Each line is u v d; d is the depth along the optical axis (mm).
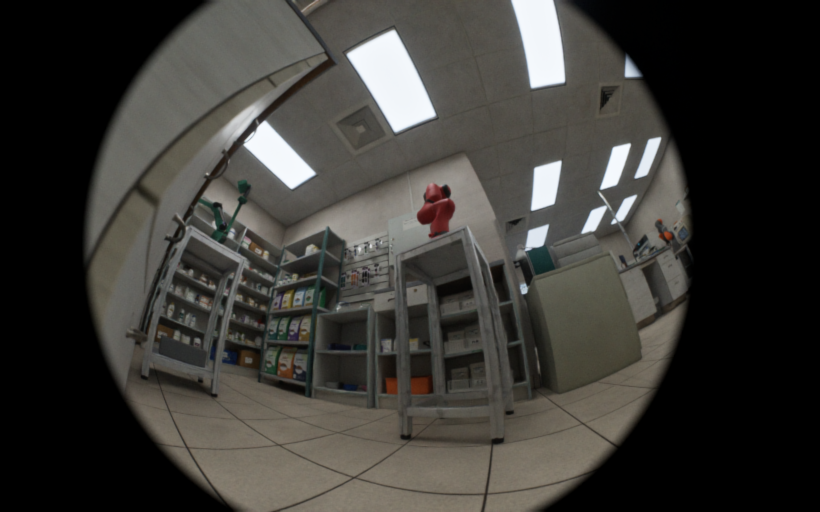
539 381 1000
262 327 2470
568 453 193
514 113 1941
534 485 146
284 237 3606
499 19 1039
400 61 1576
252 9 127
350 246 2547
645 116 1186
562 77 1380
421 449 458
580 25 726
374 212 2684
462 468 298
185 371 599
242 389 1108
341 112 2048
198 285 1842
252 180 2747
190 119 85
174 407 333
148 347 472
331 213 3180
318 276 2049
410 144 2439
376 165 2711
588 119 1708
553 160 2430
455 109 2008
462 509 146
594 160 2242
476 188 2098
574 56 1089
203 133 98
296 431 559
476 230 1861
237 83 124
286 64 197
